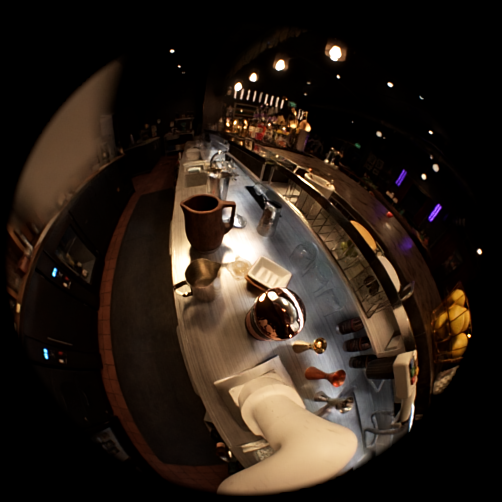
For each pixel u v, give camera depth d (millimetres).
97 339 605
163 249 1337
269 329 212
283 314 225
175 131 3048
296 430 54
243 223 553
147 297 1009
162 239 1414
